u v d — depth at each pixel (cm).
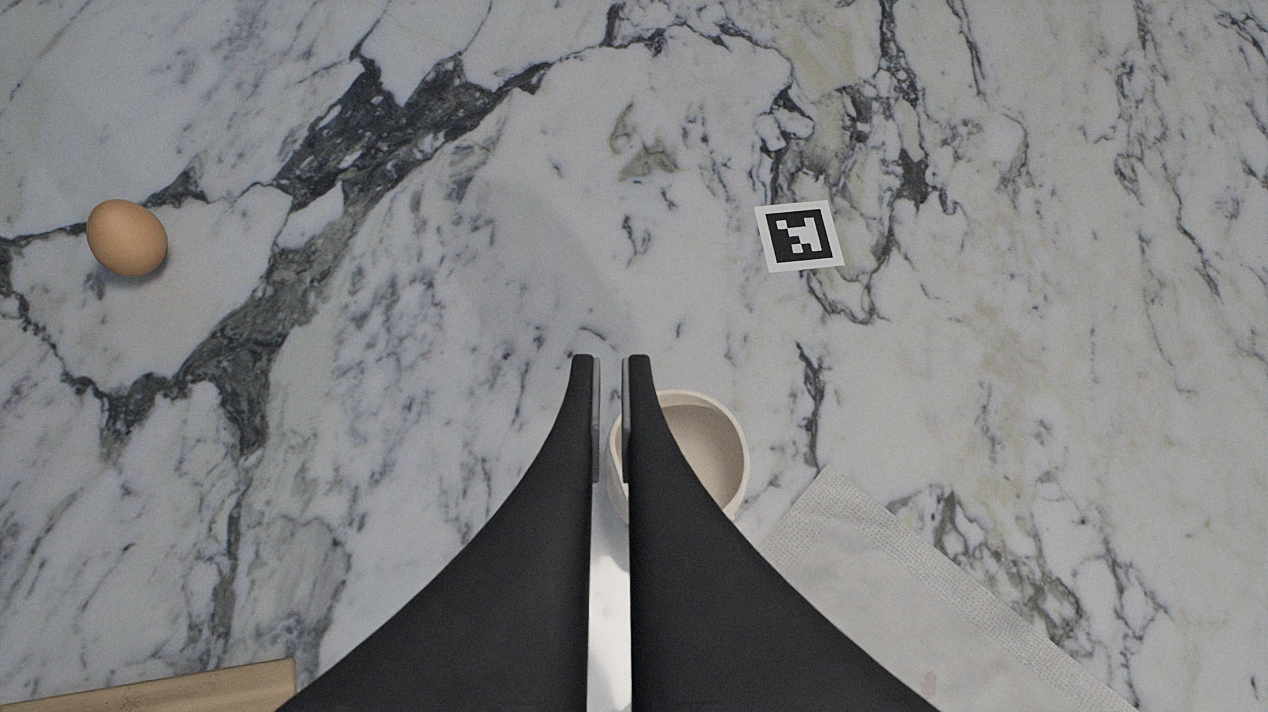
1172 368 63.5
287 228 64.2
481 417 59.4
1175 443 61.3
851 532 57.6
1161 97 72.9
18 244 62.6
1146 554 58.2
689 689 11.3
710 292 63.9
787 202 67.2
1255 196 69.6
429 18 72.2
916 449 60.1
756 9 74.4
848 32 73.9
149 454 57.3
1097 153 70.4
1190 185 69.7
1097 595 57.0
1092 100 72.5
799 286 64.5
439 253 64.0
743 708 11.1
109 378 59.2
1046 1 76.4
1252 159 71.0
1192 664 55.6
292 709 11.1
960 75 72.8
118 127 66.7
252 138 67.0
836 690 11.3
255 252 63.3
